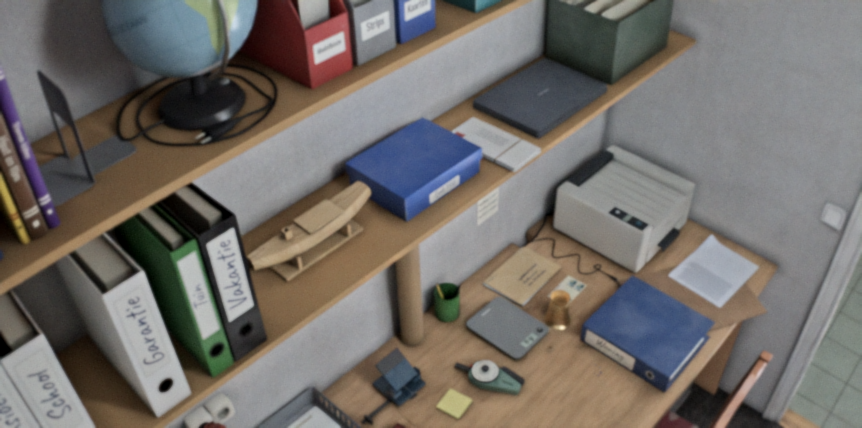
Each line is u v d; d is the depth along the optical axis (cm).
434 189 174.2
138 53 108.0
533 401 218.4
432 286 243.0
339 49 130.5
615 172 273.1
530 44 223.1
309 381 215.5
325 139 176.8
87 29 120.1
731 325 237.6
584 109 206.4
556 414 214.6
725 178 258.1
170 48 106.8
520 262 261.2
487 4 152.8
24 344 107.7
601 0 214.0
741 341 288.7
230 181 160.5
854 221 226.3
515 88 210.6
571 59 221.5
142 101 129.4
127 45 107.5
